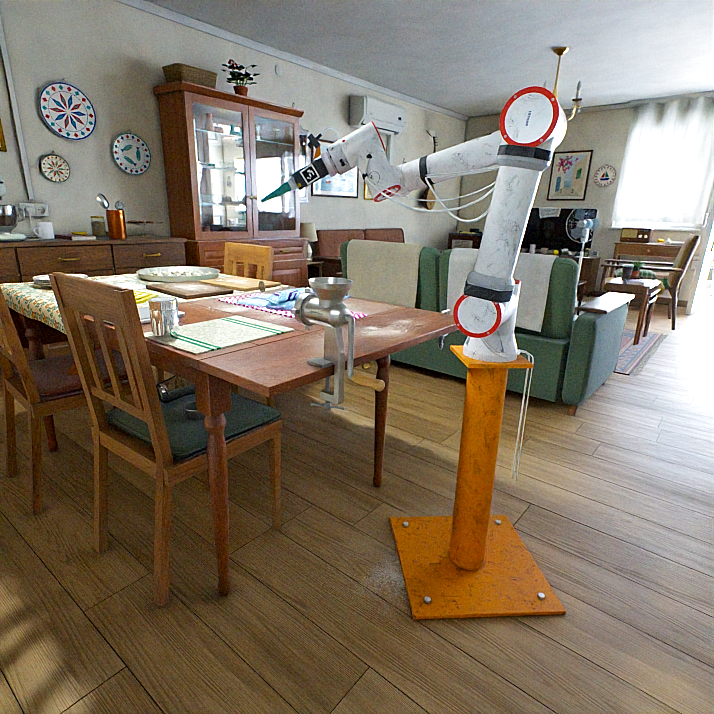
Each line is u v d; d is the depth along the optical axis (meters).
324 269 4.862
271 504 1.653
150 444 1.352
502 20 3.501
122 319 1.123
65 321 1.341
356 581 1.461
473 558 1.488
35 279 1.932
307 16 3.517
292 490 1.914
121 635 1.265
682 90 5.380
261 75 4.228
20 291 1.807
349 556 1.562
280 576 1.471
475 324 1.146
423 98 5.941
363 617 1.334
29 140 3.040
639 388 3.165
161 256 3.384
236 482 1.959
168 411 1.509
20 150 3.002
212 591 1.409
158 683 1.143
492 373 1.310
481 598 1.395
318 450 2.233
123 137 3.441
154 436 1.238
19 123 2.973
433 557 1.550
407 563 1.521
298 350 1.195
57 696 1.113
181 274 2.362
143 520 1.714
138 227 3.664
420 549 1.584
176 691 1.126
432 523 1.717
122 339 1.182
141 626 1.292
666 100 5.744
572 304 2.568
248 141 3.850
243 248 2.466
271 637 1.266
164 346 1.195
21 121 2.991
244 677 1.160
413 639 1.272
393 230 6.042
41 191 3.141
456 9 3.329
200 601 1.374
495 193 1.081
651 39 3.845
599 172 6.336
